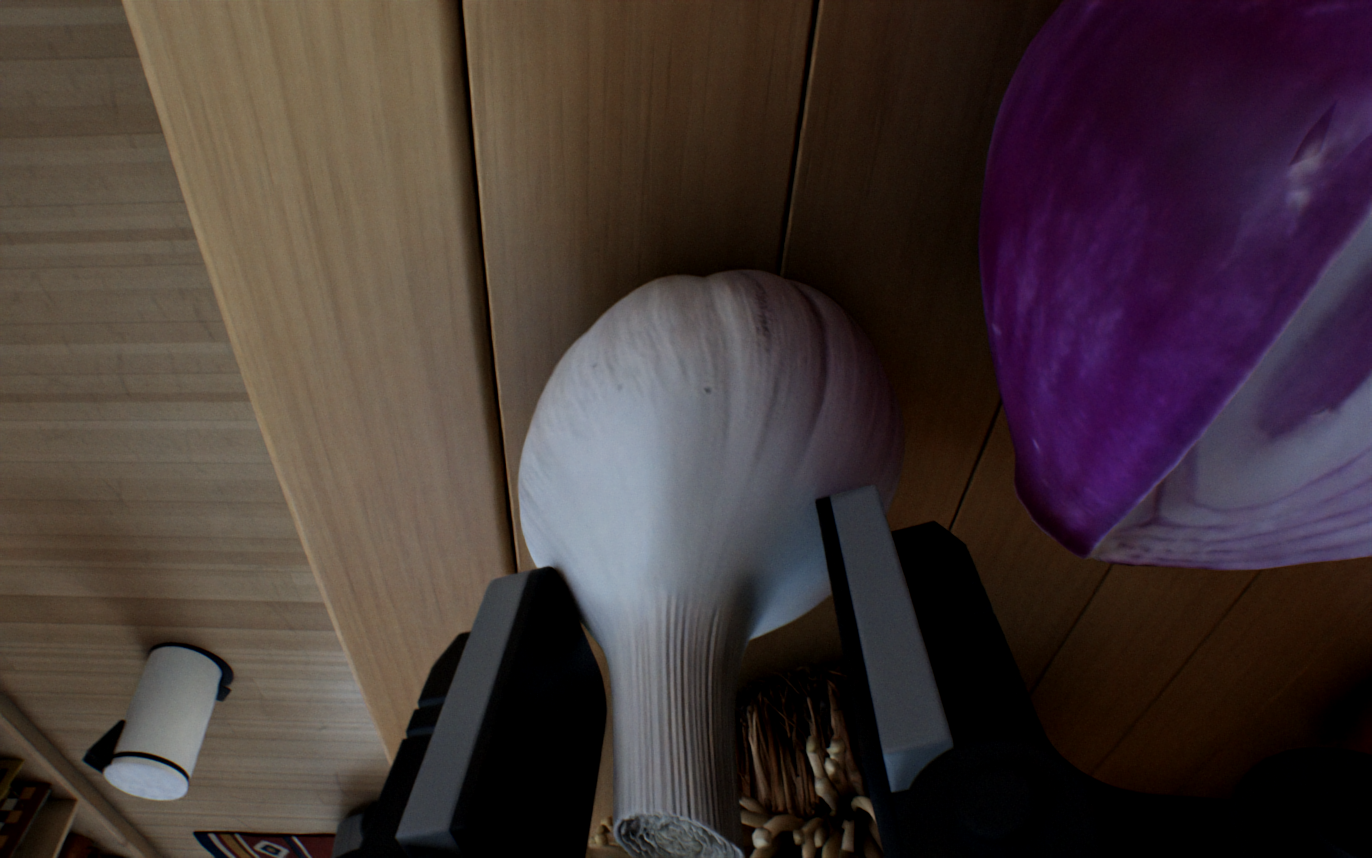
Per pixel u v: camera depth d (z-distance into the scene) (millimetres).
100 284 1134
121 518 1463
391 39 96
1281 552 87
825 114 105
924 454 147
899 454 101
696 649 81
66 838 2193
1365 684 220
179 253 1111
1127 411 66
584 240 116
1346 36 50
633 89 102
